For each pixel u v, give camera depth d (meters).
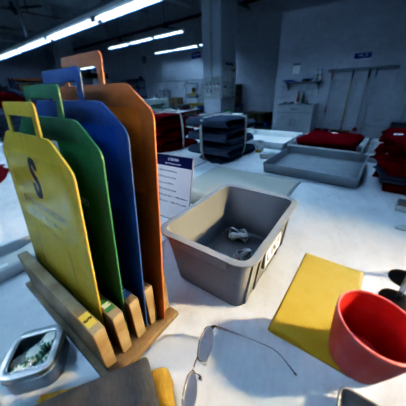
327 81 4.817
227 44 5.868
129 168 0.288
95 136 0.313
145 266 0.395
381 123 4.523
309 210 0.786
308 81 4.830
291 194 0.904
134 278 0.369
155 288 0.396
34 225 0.419
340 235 0.652
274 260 0.568
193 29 8.278
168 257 0.591
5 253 0.610
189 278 0.499
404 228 0.664
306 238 0.644
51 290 0.379
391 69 4.148
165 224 0.478
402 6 3.787
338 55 4.543
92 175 0.291
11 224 0.767
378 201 0.828
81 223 0.284
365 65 4.348
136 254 0.342
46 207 0.347
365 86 4.422
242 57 8.143
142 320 0.384
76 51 14.468
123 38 11.463
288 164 1.232
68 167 0.260
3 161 1.496
